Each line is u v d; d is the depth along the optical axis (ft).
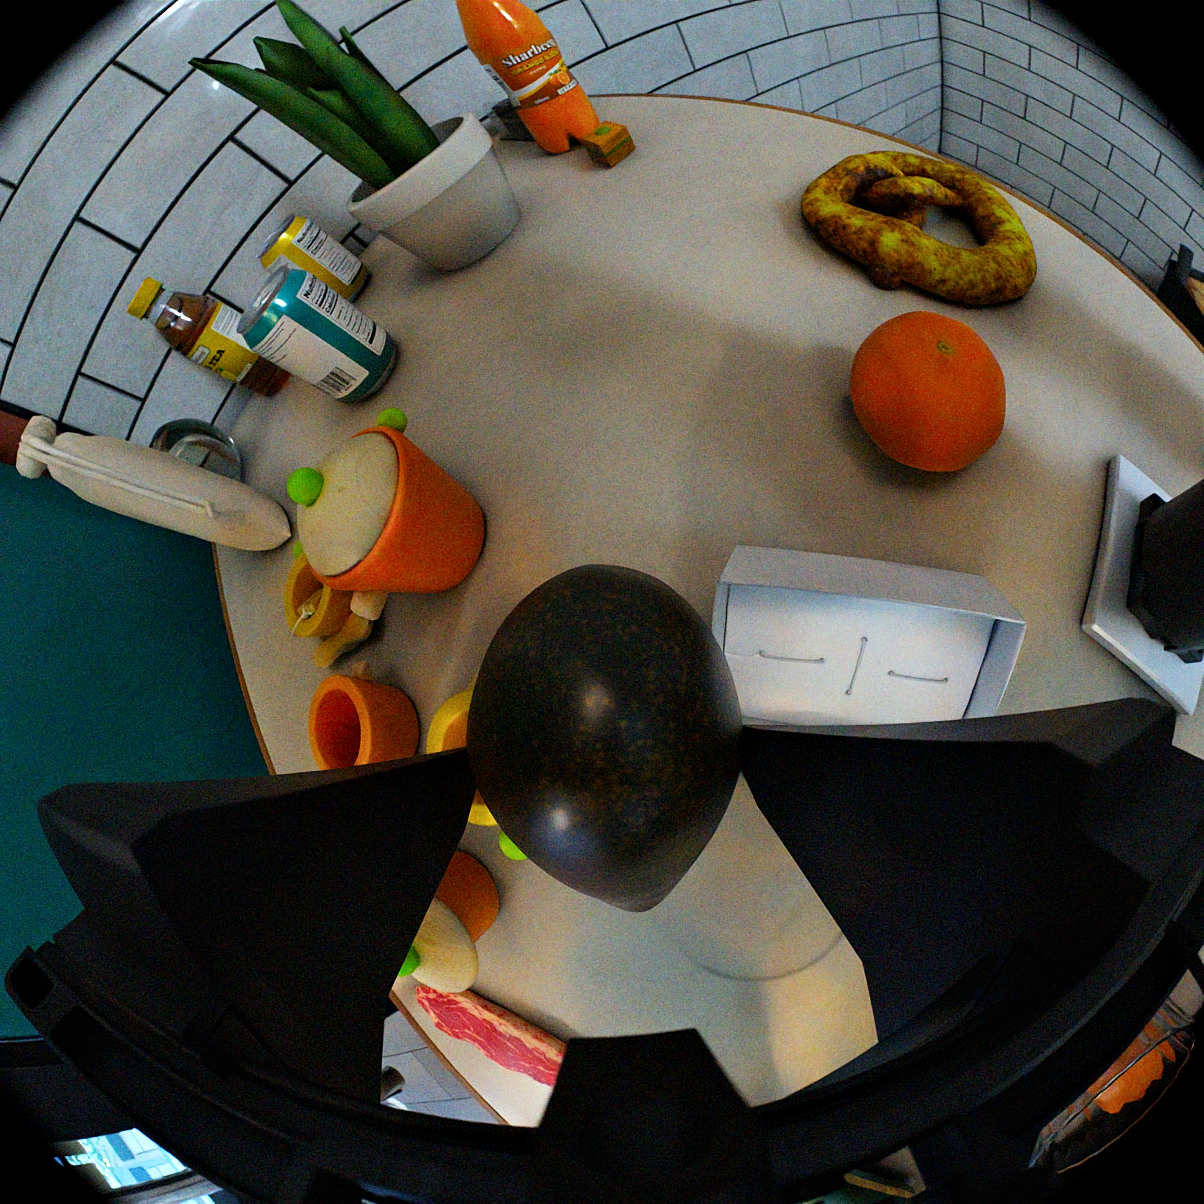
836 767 0.194
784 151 0.619
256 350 0.693
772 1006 0.427
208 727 0.997
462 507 0.650
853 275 0.536
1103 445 0.335
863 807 0.171
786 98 1.416
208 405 1.299
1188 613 0.182
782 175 0.613
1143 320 0.253
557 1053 0.497
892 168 0.432
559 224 0.827
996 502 0.422
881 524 0.490
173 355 1.046
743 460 0.578
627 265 0.720
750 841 0.496
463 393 0.822
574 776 0.220
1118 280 0.271
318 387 0.867
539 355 0.759
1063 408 0.371
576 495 0.675
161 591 1.132
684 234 0.681
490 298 0.857
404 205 0.674
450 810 0.267
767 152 0.636
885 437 0.422
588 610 0.247
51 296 0.485
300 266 0.937
